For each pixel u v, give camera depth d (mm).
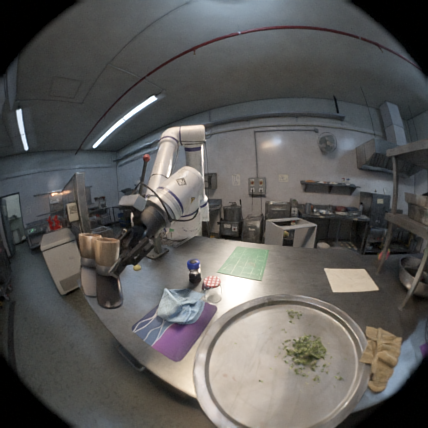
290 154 2564
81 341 631
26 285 816
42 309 674
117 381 412
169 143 666
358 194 2000
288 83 1709
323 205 2430
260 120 2648
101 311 379
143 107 2498
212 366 240
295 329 320
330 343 216
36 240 2274
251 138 2849
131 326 351
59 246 1161
